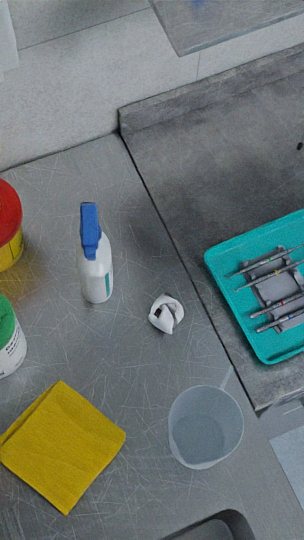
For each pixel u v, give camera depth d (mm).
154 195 1362
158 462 1172
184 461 1174
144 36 1207
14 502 1146
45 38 1116
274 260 1309
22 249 1303
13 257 1270
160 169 1384
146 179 1375
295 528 1138
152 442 1184
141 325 1262
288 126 1426
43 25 1090
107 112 1355
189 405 1209
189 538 1337
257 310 1274
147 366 1233
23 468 1146
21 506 1144
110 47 1196
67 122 1331
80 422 1175
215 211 1351
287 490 1160
